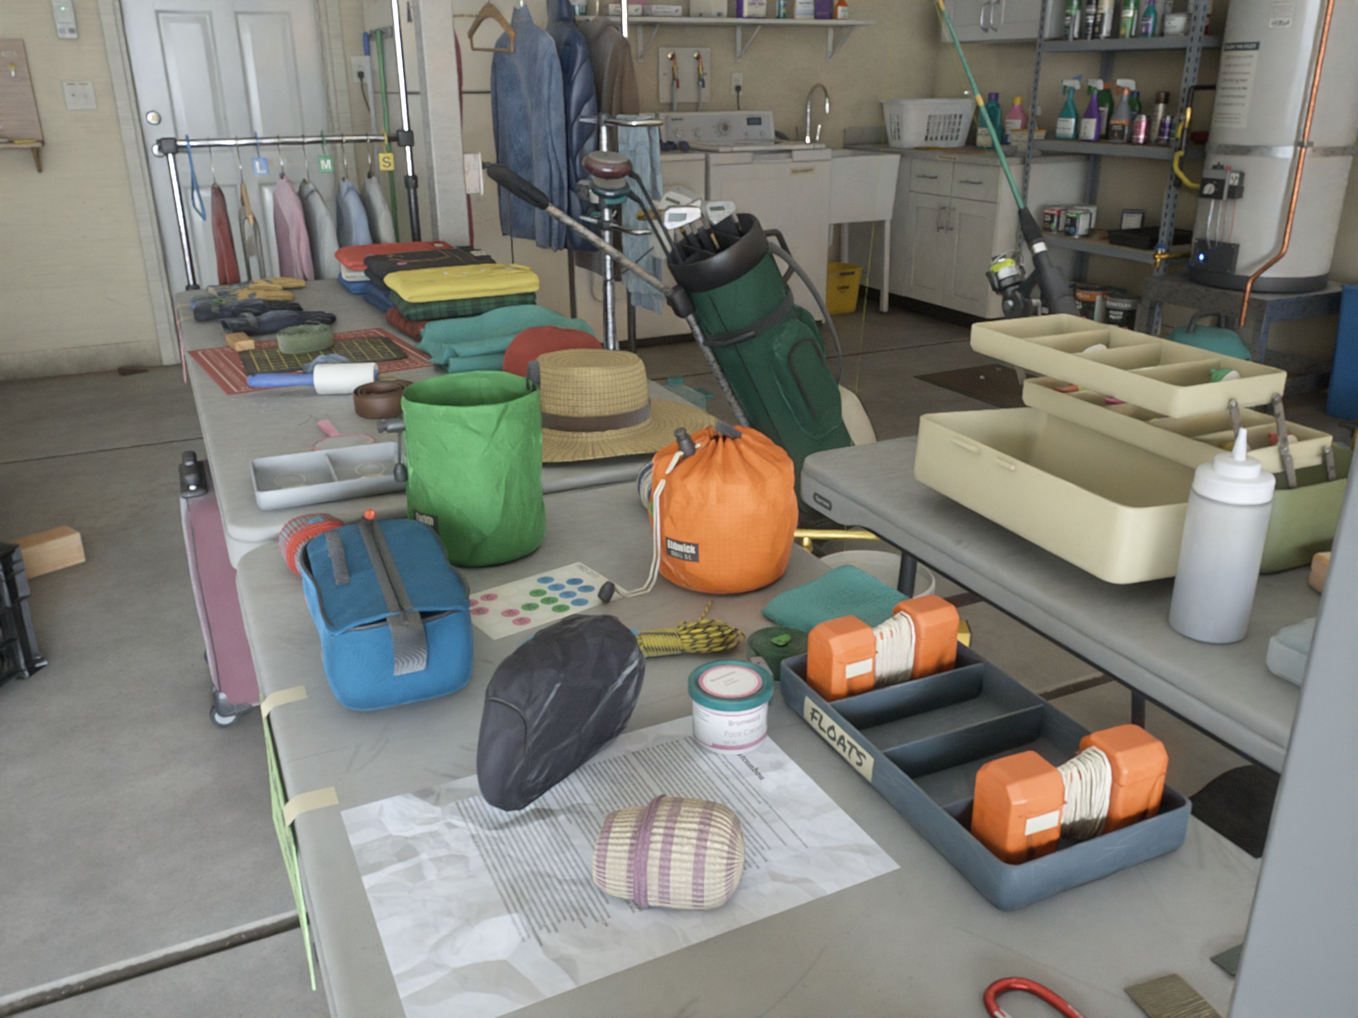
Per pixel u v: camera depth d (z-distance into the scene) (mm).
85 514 3396
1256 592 1153
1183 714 1002
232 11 4942
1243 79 4075
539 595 1158
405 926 707
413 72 4554
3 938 1714
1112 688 2388
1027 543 1278
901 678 952
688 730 917
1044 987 646
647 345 5488
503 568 1224
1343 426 3574
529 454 1214
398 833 794
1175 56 4973
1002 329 1363
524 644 818
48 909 1774
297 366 2085
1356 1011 60
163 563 3046
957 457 1302
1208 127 4879
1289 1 3895
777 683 987
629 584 1183
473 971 671
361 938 698
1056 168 5430
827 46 6125
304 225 3090
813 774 858
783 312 2613
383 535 1059
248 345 2225
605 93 3423
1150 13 4634
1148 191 5225
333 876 752
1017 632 2632
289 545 1191
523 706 773
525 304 2363
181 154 5038
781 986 658
